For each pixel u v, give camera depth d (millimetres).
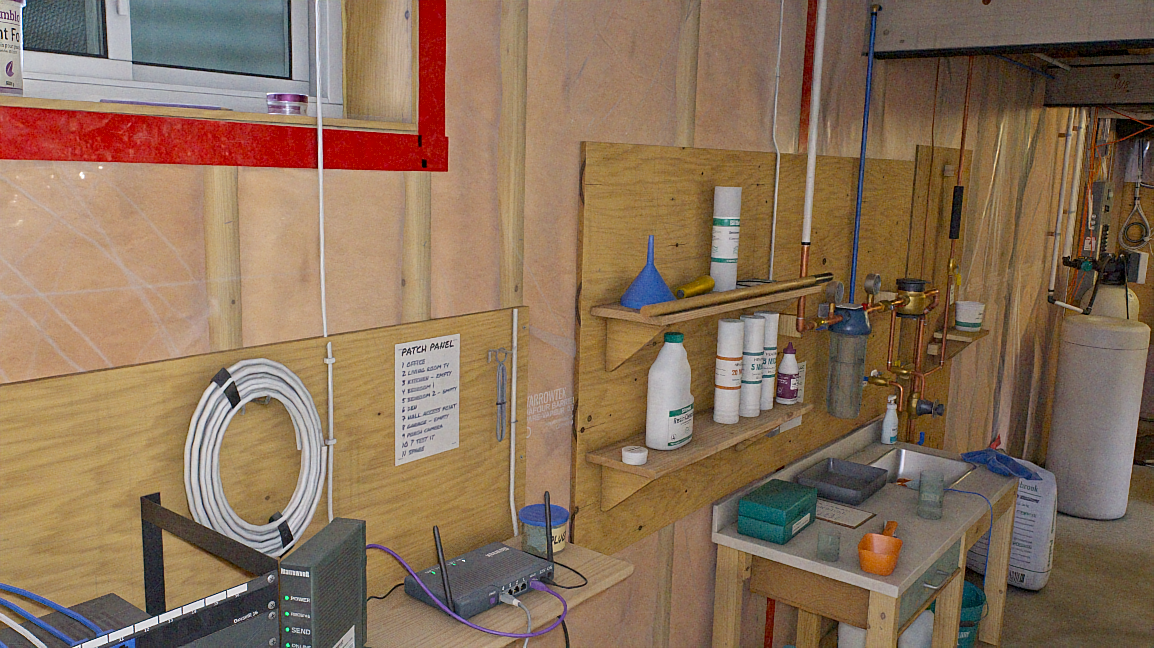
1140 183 7114
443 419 1679
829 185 2868
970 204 4188
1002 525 3203
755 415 2379
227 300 1335
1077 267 5520
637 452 1965
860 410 3321
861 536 2538
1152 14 2523
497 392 1736
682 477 2385
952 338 3853
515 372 1806
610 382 2079
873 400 3413
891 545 2382
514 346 1705
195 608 991
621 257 2051
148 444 1249
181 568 1310
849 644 3022
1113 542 4794
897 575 2300
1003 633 3805
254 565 1097
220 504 1285
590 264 1966
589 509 2077
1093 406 5010
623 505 2184
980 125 4124
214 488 1277
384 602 1541
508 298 1814
